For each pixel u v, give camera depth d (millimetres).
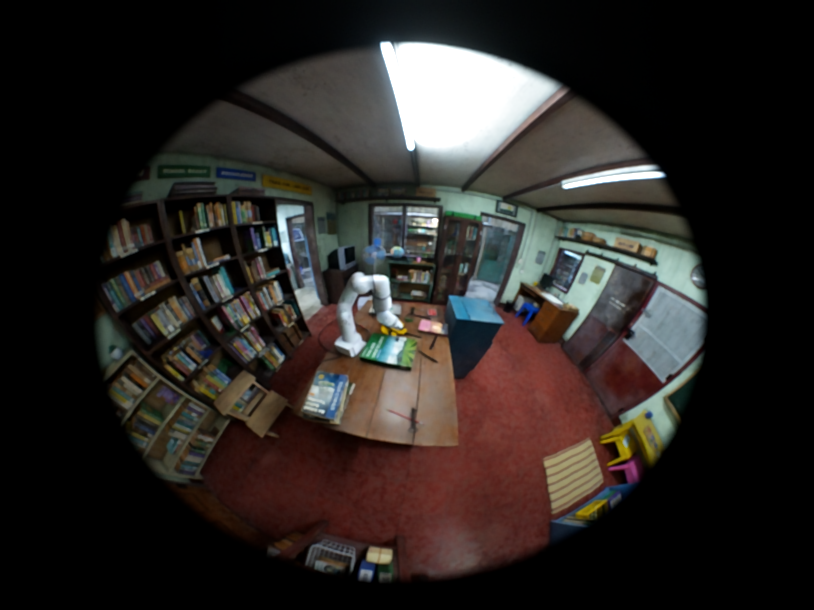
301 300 2796
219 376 580
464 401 1146
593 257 1077
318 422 423
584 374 1128
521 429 793
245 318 869
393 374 677
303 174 1058
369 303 1306
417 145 693
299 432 774
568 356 1501
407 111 251
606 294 913
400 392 590
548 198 1015
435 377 665
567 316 1472
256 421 597
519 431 781
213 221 396
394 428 441
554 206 1145
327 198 1785
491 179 1122
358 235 2441
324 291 2459
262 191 643
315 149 613
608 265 838
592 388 894
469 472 559
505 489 357
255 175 578
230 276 807
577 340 1397
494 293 3637
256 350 994
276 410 730
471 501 338
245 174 484
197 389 372
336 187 1785
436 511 306
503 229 3805
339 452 701
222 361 728
